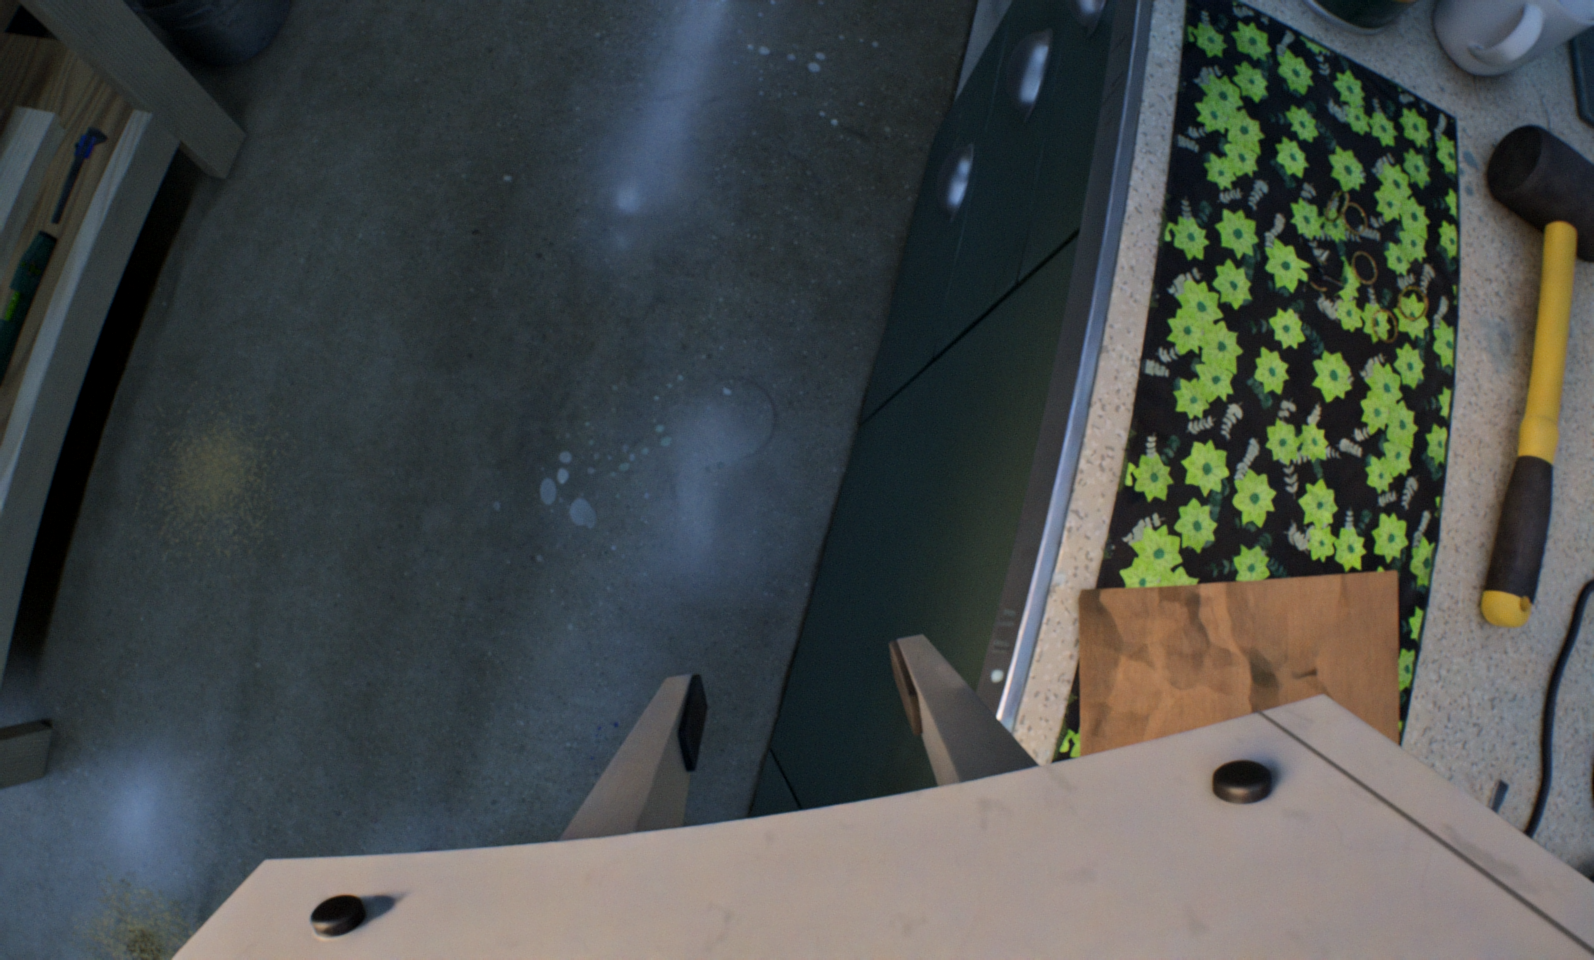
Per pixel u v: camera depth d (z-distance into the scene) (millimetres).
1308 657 390
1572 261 410
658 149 1328
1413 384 418
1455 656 404
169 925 1101
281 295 1238
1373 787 69
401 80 1298
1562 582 420
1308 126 431
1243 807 73
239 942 76
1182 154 417
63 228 978
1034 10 785
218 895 1118
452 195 1285
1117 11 461
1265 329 410
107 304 1051
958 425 671
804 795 825
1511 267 441
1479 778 398
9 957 1051
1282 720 86
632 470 1266
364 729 1179
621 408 1274
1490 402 426
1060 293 511
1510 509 401
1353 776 72
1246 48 433
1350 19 436
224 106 1261
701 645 1247
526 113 1313
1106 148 431
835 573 1042
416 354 1251
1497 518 418
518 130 1308
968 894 71
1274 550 396
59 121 974
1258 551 395
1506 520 402
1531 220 428
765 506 1280
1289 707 88
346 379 1235
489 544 1231
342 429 1226
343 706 1179
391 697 1189
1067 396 402
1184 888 64
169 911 1104
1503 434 425
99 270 1012
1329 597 395
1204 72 426
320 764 1165
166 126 1057
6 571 957
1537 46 398
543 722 1210
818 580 1160
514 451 1251
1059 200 559
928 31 1406
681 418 1282
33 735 1065
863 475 1048
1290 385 408
